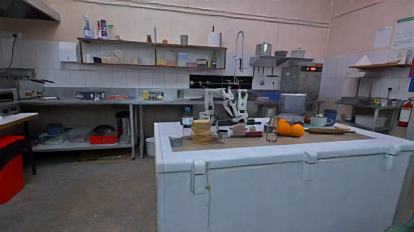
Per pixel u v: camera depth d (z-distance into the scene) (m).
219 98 3.525
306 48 3.963
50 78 3.003
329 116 1.501
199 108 3.042
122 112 3.096
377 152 1.067
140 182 2.292
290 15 3.731
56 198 1.953
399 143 1.113
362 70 3.374
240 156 0.870
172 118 3.603
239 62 3.678
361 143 1.095
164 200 0.831
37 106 3.046
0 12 2.678
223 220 0.928
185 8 3.260
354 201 1.125
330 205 1.084
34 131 3.108
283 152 0.928
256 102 3.160
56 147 2.629
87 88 3.123
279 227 1.026
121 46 3.128
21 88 2.468
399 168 1.159
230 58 3.620
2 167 1.775
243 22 3.543
